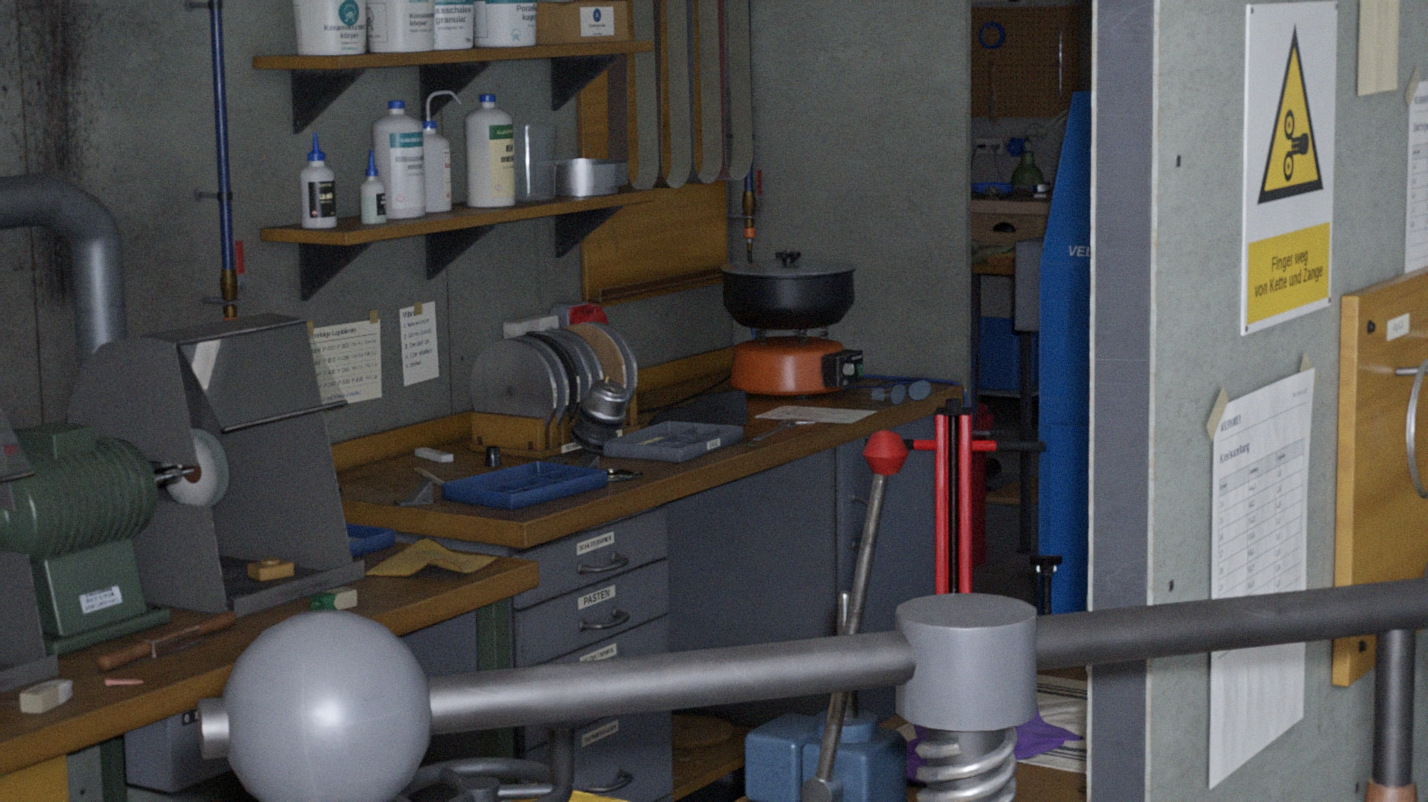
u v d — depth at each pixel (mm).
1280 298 1956
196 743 3399
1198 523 1848
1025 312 5469
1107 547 1794
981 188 10236
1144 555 1779
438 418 4788
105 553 3596
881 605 5192
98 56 4005
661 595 4478
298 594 3789
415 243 4715
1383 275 2181
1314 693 2104
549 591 4185
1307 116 1979
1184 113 1767
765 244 5620
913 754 2776
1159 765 1817
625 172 4960
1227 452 1879
